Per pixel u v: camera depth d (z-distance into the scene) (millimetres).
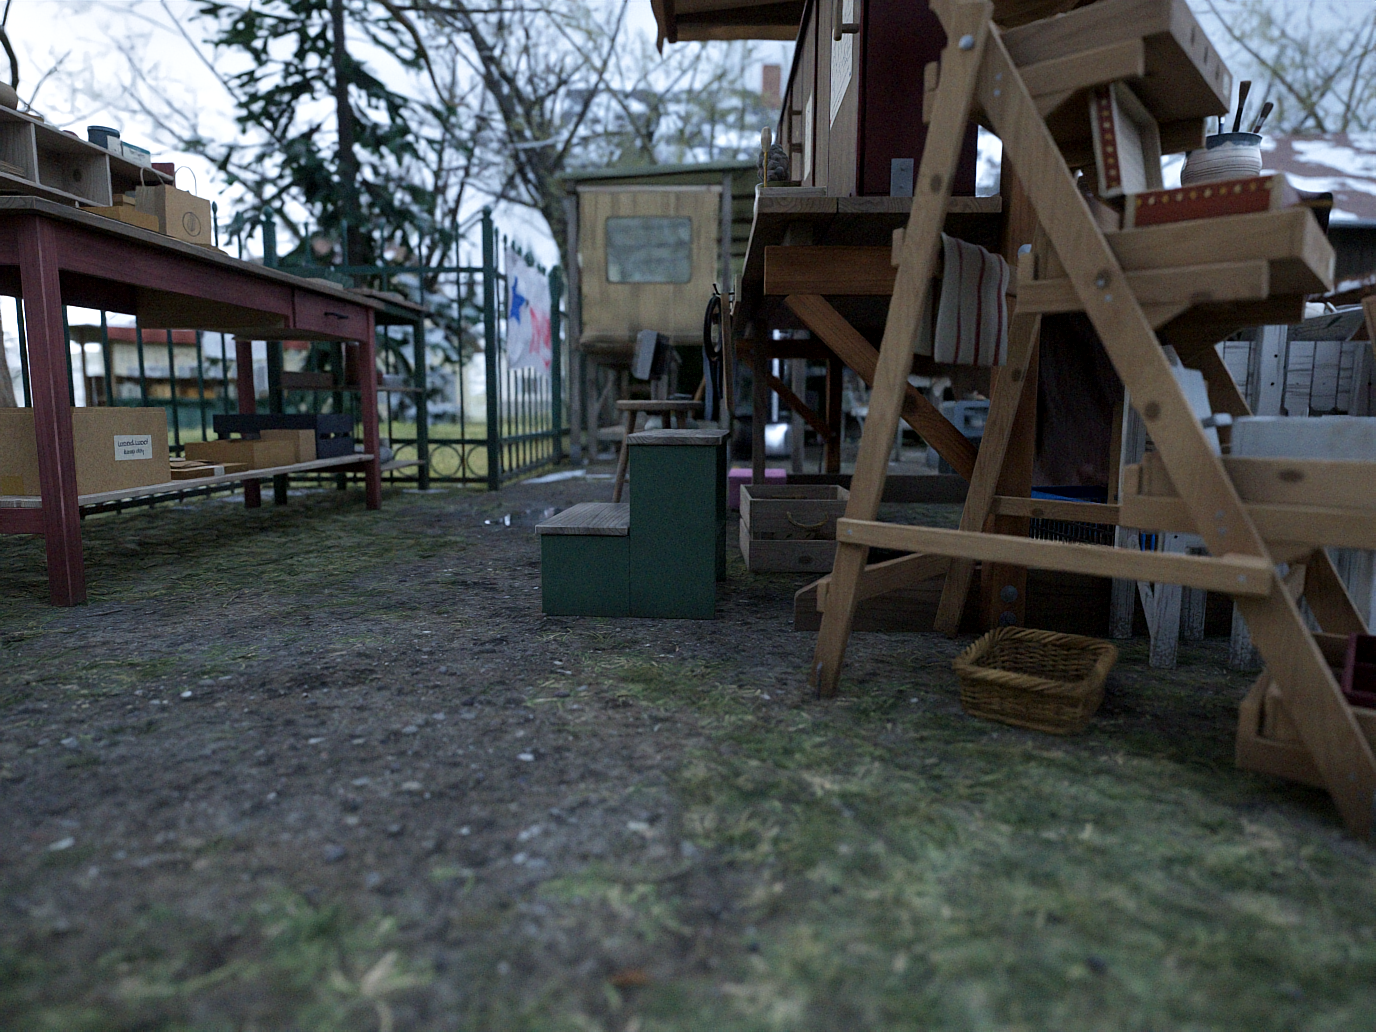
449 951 685
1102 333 988
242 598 1916
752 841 860
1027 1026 598
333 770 1022
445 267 4200
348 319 3197
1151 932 709
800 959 665
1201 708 1246
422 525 3028
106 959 674
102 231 1906
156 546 2600
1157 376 954
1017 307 1070
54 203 1735
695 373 9512
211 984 645
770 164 1909
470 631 1647
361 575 2177
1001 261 1356
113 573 2150
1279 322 1178
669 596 1745
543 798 952
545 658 1475
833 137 1856
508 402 4602
